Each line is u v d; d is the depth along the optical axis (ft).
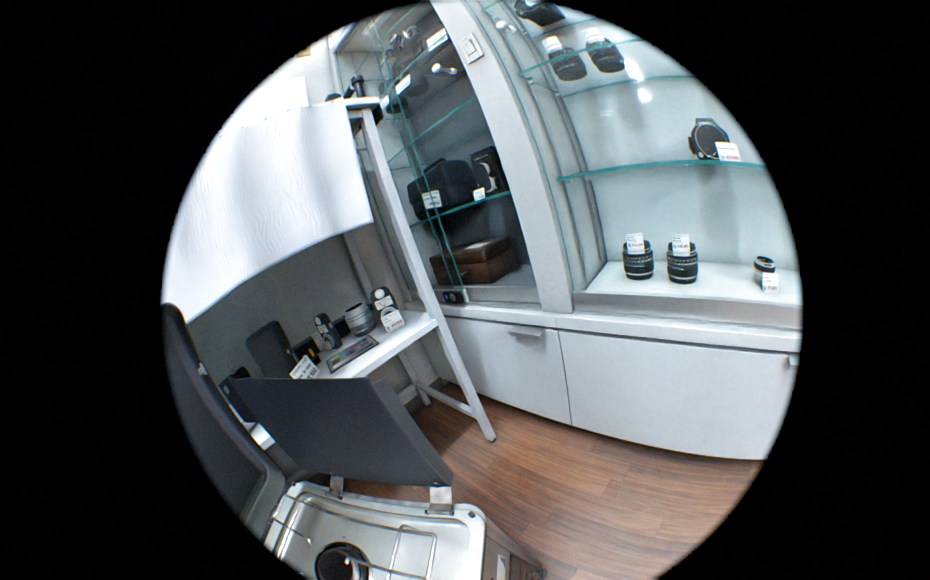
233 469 0.561
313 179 1.094
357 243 2.741
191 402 0.457
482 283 2.722
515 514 1.722
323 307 2.509
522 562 0.790
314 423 0.620
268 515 0.551
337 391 0.535
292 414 0.622
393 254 2.959
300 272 2.274
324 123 1.069
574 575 0.995
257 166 0.827
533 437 2.504
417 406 3.514
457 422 3.056
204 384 0.563
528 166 1.327
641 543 1.014
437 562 0.499
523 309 1.984
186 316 0.617
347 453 0.673
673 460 1.558
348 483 2.373
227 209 0.725
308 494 0.768
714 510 0.846
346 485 2.342
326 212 1.212
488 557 0.503
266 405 0.635
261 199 0.905
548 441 2.389
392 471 0.687
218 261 0.778
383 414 0.551
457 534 0.599
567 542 1.314
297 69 1.407
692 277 1.350
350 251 2.552
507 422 2.826
